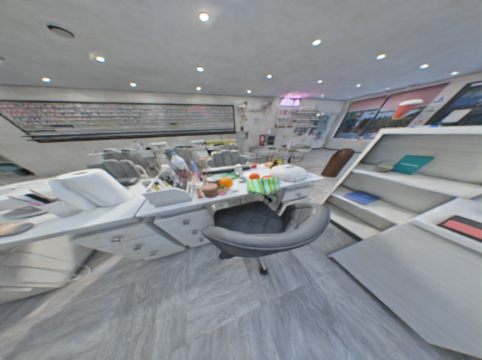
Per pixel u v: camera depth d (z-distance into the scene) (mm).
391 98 3325
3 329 576
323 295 646
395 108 3312
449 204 445
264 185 643
